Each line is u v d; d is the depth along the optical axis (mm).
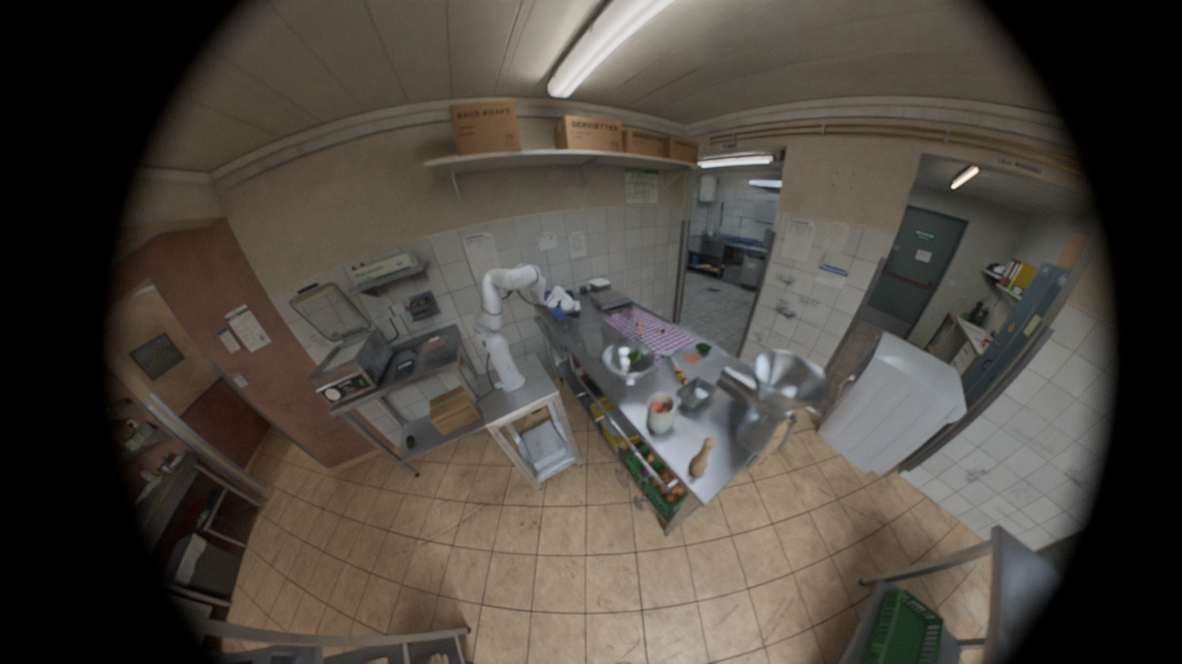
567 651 649
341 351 1020
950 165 737
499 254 1466
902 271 2194
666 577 924
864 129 691
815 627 558
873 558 706
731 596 794
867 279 1033
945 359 1507
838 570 736
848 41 320
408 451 1342
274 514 828
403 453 1324
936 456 784
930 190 1418
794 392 545
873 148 705
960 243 1317
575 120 1032
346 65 307
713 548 1014
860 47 318
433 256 1226
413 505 1215
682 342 1210
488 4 321
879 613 416
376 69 401
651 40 586
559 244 1673
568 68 685
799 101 871
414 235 1104
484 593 845
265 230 547
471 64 594
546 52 629
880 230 865
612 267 2051
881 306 2638
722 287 4373
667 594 854
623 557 1030
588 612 804
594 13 434
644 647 657
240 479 699
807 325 1508
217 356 503
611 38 500
